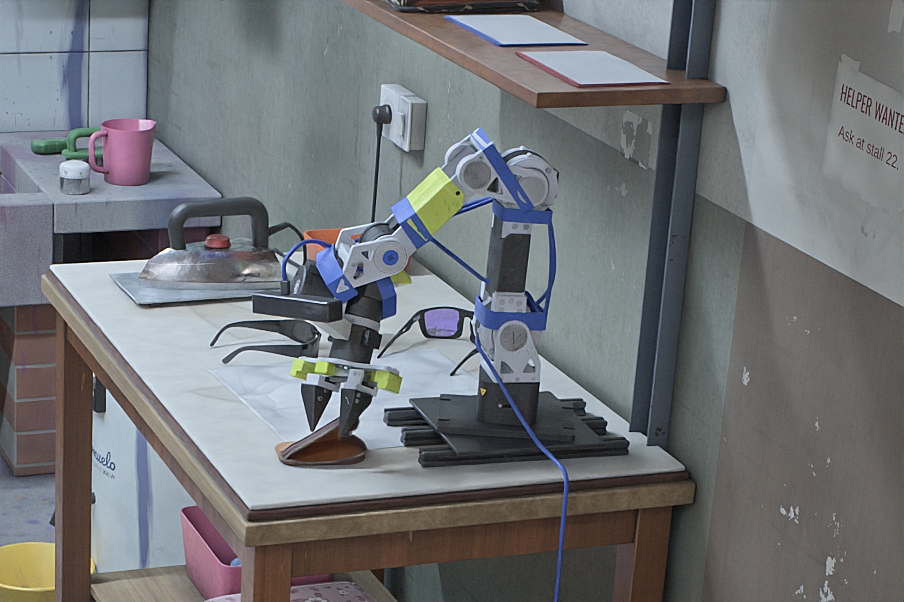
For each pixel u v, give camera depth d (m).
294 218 4.558
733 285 2.999
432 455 3.068
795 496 2.901
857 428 2.757
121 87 5.416
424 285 3.822
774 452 2.939
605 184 3.309
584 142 3.360
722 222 3.011
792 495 2.907
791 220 2.855
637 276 3.243
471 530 3.064
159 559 4.379
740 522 3.034
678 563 3.202
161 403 3.270
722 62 2.977
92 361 3.677
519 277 3.070
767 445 2.953
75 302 3.672
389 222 3.067
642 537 3.154
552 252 3.056
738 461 3.025
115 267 3.826
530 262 3.565
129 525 4.378
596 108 3.315
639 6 3.170
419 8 3.321
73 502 3.933
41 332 4.993
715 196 3.022
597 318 3.369
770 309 2.918
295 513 2.946
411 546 3.041
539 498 3.052
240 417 3.212
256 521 2.931
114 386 3.563
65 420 3.874
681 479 3.129
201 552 3.921
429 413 3.186
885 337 2.686
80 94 5.389
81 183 4.891
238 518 2.943
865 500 2.754
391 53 4.017
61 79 5.360
